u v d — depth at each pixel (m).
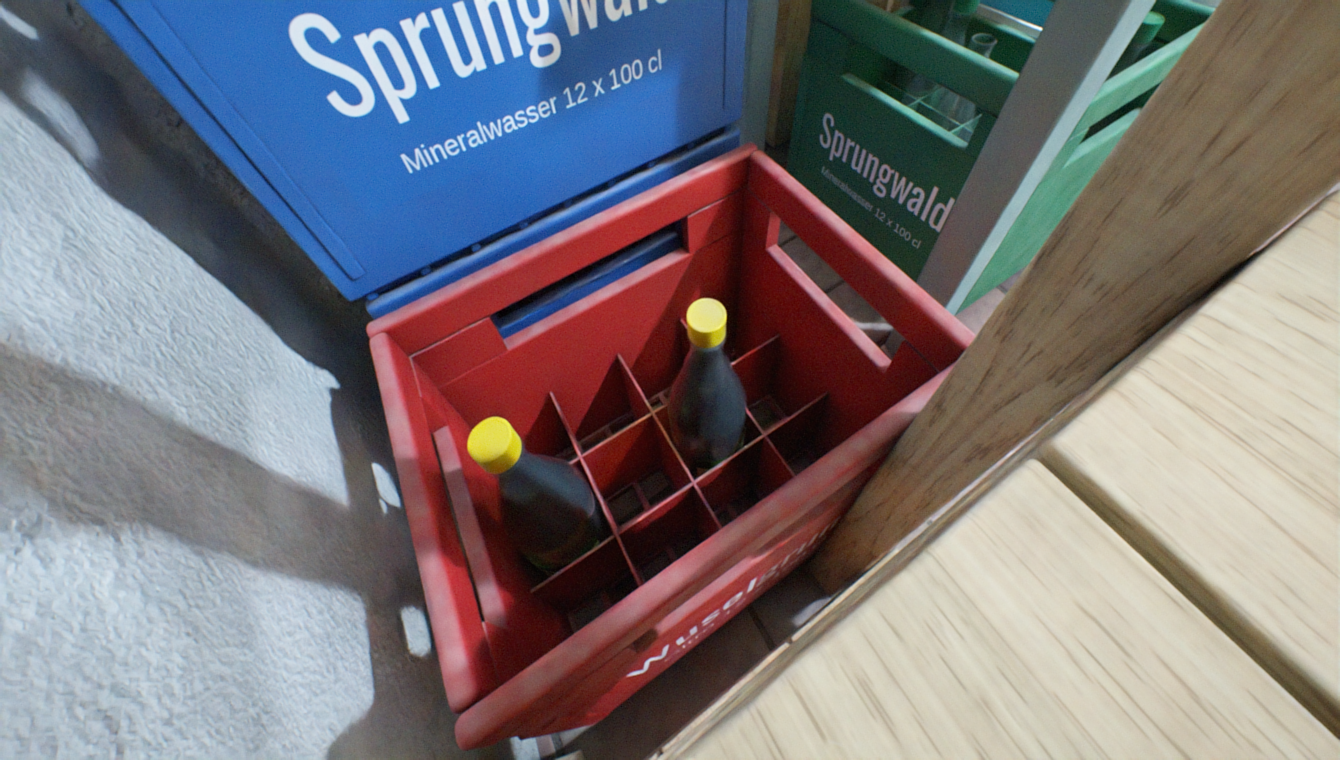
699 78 0.406
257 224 0.447
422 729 0.337
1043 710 0.072
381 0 0.262
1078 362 0.168
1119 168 0.134
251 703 0.216
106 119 0.318
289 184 0.293
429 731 0.343
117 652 0.175
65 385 0.210
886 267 0.363
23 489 0.174
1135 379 0.100
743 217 0.515
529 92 0.336
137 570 0.197
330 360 0.474
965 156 0.569
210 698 0.199
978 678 0.075
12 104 0.246
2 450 0.176
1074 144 0.505
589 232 0.415
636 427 0.512
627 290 0.492
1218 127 0.114
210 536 0.244
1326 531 0.082
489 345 0.439
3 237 0.214
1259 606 0.077
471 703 0.235
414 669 0.357
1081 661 0.075
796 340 0.526
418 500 0.290
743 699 0.089
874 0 0.880
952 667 0.076
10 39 0.265
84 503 0.191
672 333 0.591
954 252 0.529
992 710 0.073
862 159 0.710
